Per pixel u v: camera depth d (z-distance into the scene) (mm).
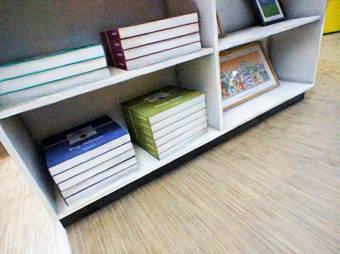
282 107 1313
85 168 742
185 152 933
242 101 1250
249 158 964
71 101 924
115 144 778
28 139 796
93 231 762
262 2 1204
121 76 688
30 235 800
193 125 951
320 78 1665
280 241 610
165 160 889
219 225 691
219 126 1009
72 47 859
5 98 587
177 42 792
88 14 851
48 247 737
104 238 727
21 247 759
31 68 589
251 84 1307
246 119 1083
